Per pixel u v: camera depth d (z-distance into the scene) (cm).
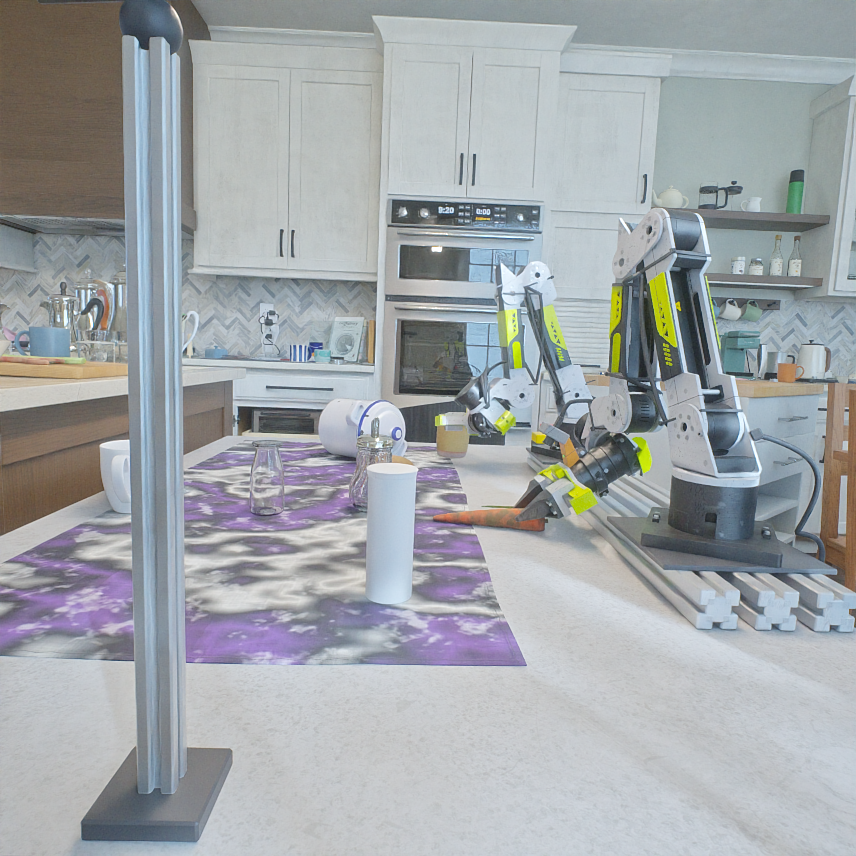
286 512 92.1
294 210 316.6
